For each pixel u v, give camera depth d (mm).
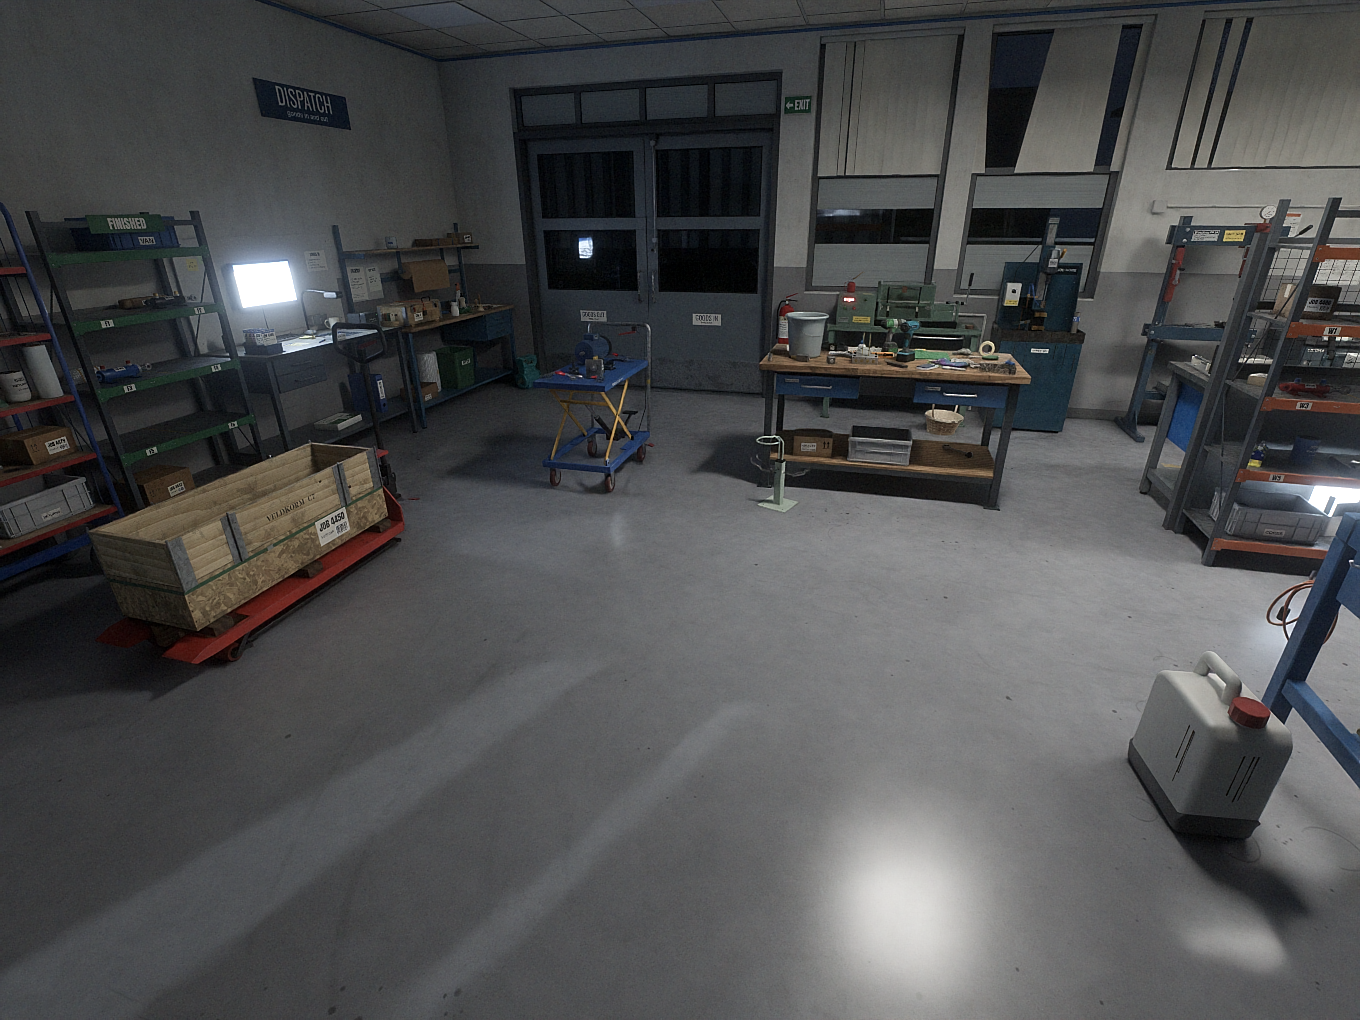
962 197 5591
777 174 5919
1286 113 4832
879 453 4295
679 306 6771
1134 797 2092
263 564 2893
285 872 1874
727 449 5285
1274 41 4697
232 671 2720
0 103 3245
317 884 1839
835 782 2165
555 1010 1541
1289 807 2045
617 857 1916
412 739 2359
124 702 2544
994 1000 1550
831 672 2691
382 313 5373
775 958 1648
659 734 2375
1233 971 1598
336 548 3384
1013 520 4015
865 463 4333
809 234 6132
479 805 2090
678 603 3182
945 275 5864
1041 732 2364
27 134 3366
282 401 5073
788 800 2100
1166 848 1920
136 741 2351
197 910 1767
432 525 4015
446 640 2916
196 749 2315
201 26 4156
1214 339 5141
